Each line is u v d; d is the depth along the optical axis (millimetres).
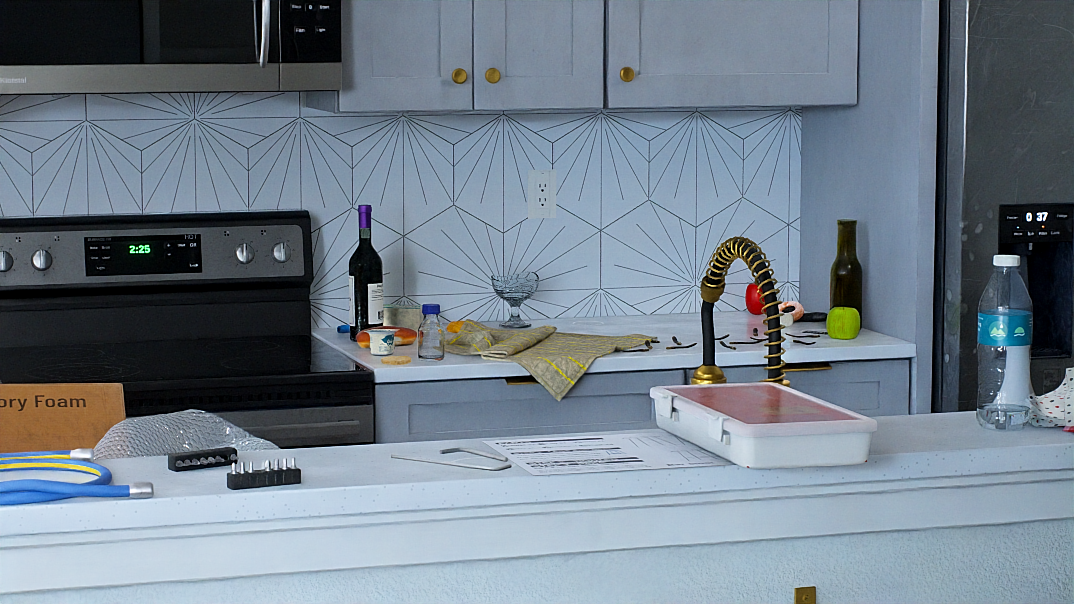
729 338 5675
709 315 3295
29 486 2581
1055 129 5516
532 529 2764
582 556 2804
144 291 5624
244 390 5140
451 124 5880
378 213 5852
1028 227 5525
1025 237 5526
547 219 5978
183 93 5683
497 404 5342
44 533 2583
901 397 5620
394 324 5727
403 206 5868
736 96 5736
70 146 5621
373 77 5482
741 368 5495
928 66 5524
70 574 2616
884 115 5708
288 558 2684
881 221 5743
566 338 5643
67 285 5545
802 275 6177
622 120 6006
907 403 5627
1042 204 5527
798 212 6172
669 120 6042
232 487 2655
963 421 3079
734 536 2838
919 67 5523
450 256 5917
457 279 5928
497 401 5342
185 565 2651
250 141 5742
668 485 2784
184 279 5621
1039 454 2920
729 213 6117
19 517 2572
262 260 5676
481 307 5954
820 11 5781
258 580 2695
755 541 2866
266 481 2672
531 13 5573
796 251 6182
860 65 5818
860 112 5828
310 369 5211
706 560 2850
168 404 5098
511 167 5937
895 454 2865
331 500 2670
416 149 5862
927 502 2907
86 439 4652
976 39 5434
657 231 6066
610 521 2791
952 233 5518
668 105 5689
